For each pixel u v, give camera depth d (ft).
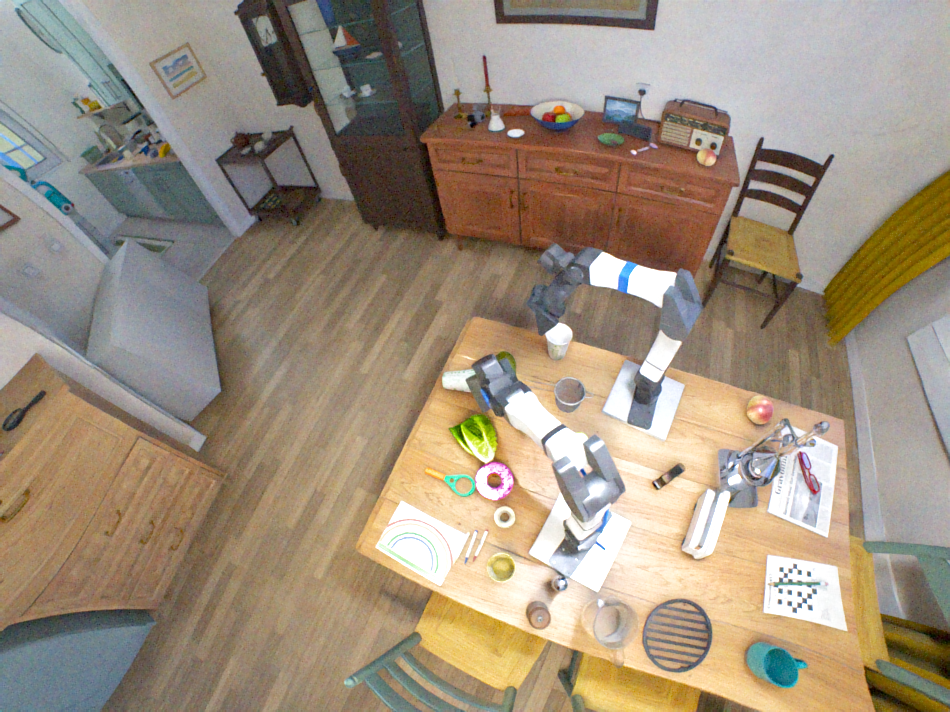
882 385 4.632
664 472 3.152
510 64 5.784
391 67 5.369
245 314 8.756
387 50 5.114
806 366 5.737
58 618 3.965
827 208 5.113
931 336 3.787
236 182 9.975
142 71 6.384
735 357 6.120
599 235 6.420
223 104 8.579
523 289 7.690
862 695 1.992
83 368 4.475
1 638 3.460
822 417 3.050
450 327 7.479
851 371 5.437
